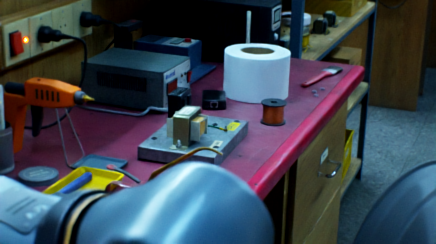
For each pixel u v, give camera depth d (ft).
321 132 6.495
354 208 11.052
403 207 7.220
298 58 7.657
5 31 5.303
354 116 14.792
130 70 5.840
